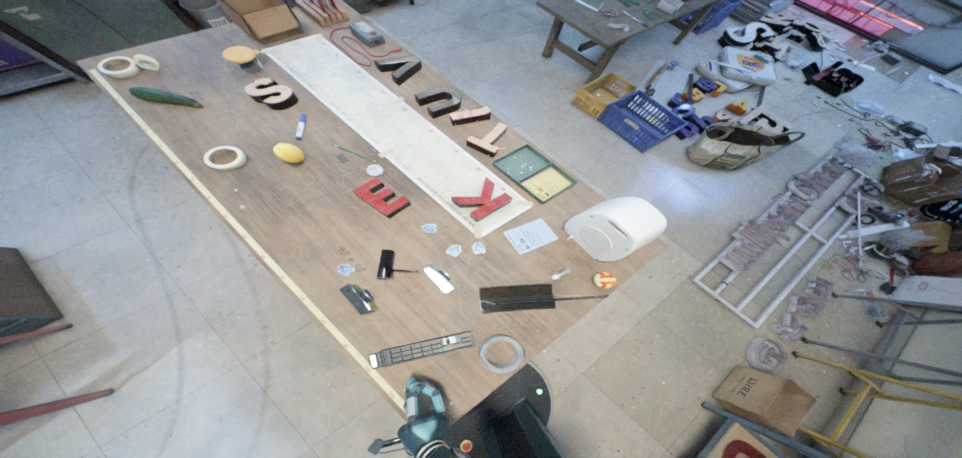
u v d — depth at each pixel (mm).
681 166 2080
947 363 1427
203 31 1053
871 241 1966
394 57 1110
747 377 1453
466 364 718
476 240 851
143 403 1218
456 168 936
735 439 1248
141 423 1192
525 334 762
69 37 1536
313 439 1234
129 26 1627
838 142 2376
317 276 761
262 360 1326
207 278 1437
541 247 866
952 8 2688
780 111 2450
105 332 1301
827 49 2907
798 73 2698
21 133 1624
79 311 1322
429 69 1106
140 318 1338
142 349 1292
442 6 2495
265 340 1359
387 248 812
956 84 2925
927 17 2806
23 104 1695
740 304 1682
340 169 893
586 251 865
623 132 2075
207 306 1388
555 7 1854
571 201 942
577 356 1488
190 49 1014
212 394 1256
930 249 1986
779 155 2238
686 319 1632
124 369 1256
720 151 1946
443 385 694
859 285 1851
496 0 2619
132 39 1679
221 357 1313
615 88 2331
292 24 1048
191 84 956
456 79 2171
